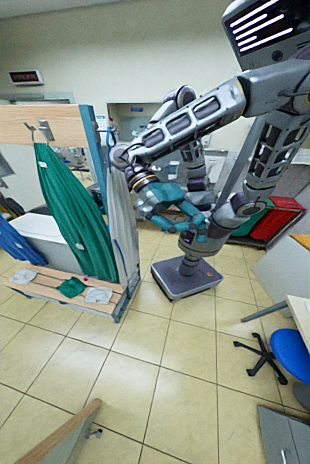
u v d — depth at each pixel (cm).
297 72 28.5
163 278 155.6
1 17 144.0
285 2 36.5
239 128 164.5
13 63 168.9
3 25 148.6
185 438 89.6
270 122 41.0
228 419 95.9
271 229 204.4
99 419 94.9
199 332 137.1
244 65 55.6
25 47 156.8
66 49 150.7
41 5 128.7
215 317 148.8
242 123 160.9
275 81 29.1
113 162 40.5
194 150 77.4
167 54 137.7
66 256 122.5
